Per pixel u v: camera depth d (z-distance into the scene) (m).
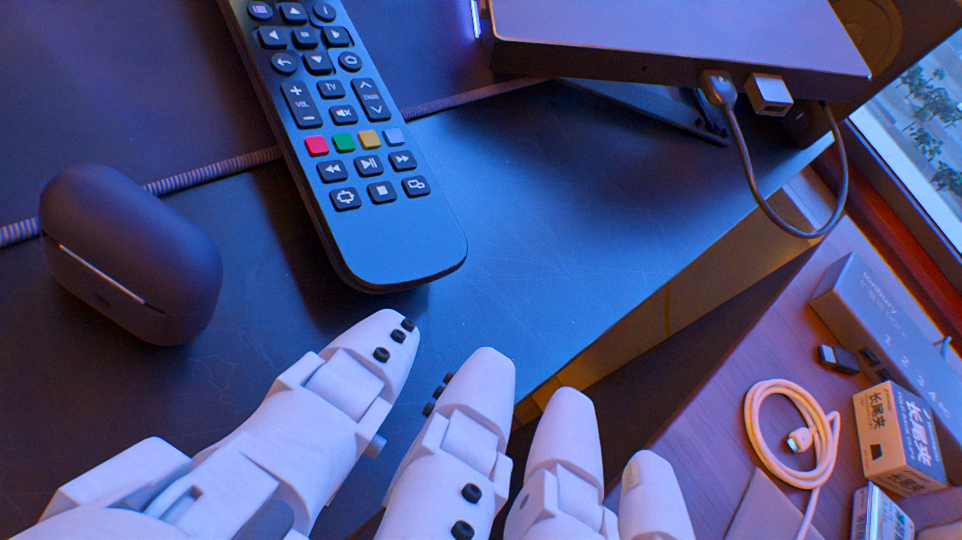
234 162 0.226
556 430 0.115
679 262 0.330
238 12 0.239
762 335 0.402
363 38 0.294
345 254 0.208
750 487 0.326
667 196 0.355
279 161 0.240
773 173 0.436
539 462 0.106
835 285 0.434
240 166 0.227
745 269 0.786
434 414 0.094
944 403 0.429
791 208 0.698
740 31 0.331
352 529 0.186
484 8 0.311
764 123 0.472
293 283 0.217
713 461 0.325
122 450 0.166
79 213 0.147
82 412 0.166
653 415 0.414
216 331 0.196
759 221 0.750
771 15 0.347
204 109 0.231
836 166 0.724
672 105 0.400
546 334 0.261
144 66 0.227
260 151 0.234
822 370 0.416
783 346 0.407
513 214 0.287
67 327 0.174
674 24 0.322
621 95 0.373
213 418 0.182
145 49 0.231
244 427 0.066
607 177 0.336
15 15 0.211
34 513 0.149
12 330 0.166
